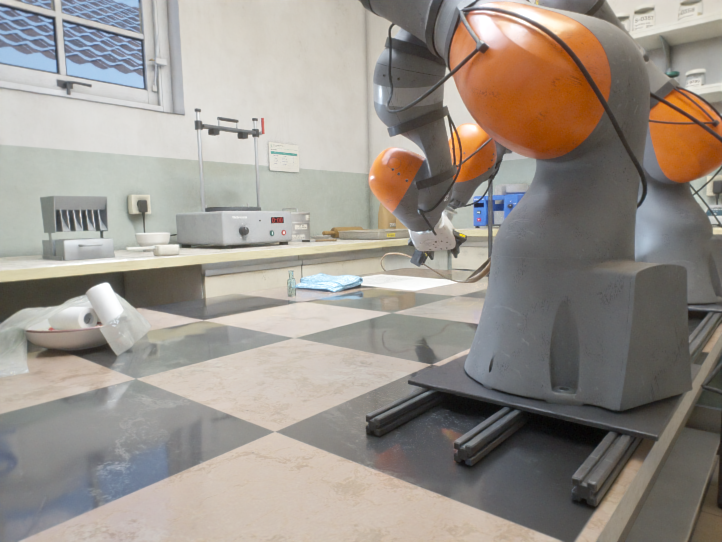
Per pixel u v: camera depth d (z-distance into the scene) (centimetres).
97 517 41.1
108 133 209.5
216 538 38.0
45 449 53.9
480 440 49.0
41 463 50.7
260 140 267.7
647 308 53.4
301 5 284.6
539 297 59.0
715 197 214.8
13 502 43.6
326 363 83.6
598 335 55.5
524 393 58.0
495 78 55.9
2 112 181.7
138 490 45.1
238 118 256.8
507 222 64.8
